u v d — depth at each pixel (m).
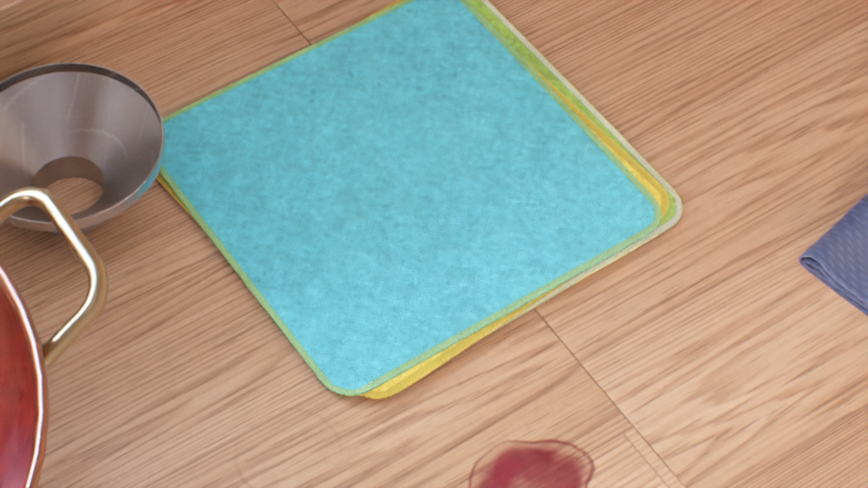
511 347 1.250
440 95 1.356
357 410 1.220
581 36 1.405
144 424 1.209
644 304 1.272
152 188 1.315
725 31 1.412
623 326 1.261
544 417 1.220
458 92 1.358
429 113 1.346
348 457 1.200
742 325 1.264
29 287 1.266
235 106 1.345
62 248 1.285
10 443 1.016
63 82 1.298
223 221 1.289
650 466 1.202
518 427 1.216
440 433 1.212
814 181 1.334
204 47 1.389
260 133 1.332
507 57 1.377
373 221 1.291
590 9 1.420
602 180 1.316
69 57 1.381
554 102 1.355
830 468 1.204
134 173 1.270
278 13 1.410
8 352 1.022
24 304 1.010
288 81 1.359
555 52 1.395
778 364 1.247
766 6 1.427
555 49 1.397
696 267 1.290
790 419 1.224
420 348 1.235
